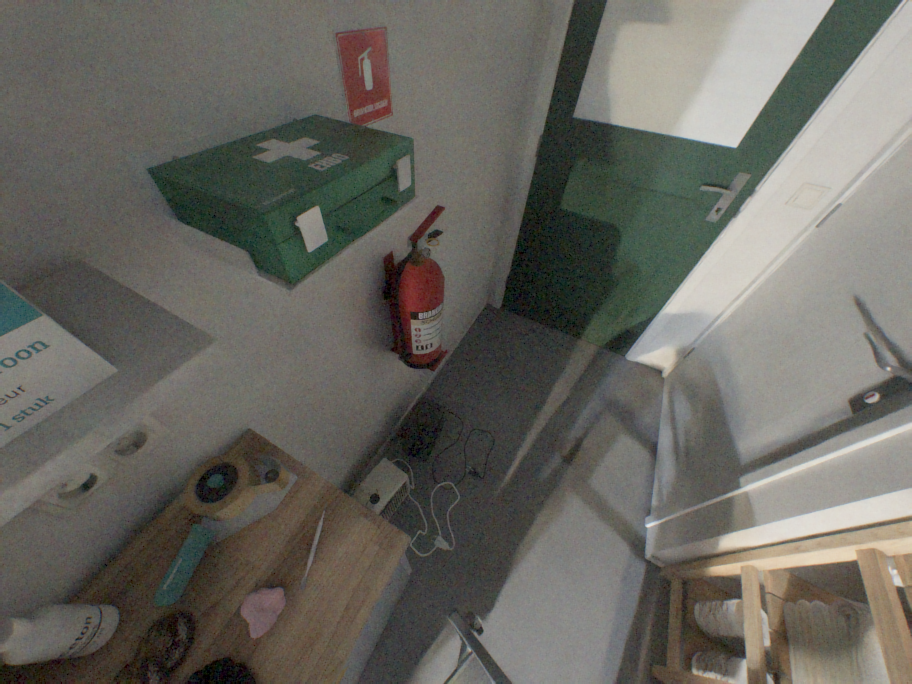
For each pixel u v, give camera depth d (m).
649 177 1.357
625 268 1.655
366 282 0.887
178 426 0.556
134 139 0.366
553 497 1.462
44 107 0.303
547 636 1.153
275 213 0.329
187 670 0.451
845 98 0.977
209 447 0.633
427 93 0.797
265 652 0.466
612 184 1.435
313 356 0.809
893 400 0.689
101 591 0.503
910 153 0.919
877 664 0.667
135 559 0.531
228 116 0.439
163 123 0.382
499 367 1.933
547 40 1.229
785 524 0.817
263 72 0.456
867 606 0.870
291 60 0.483
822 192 1.134
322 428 0.987
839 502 0.703
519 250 1.896
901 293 0.771
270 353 0.677
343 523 0.578
